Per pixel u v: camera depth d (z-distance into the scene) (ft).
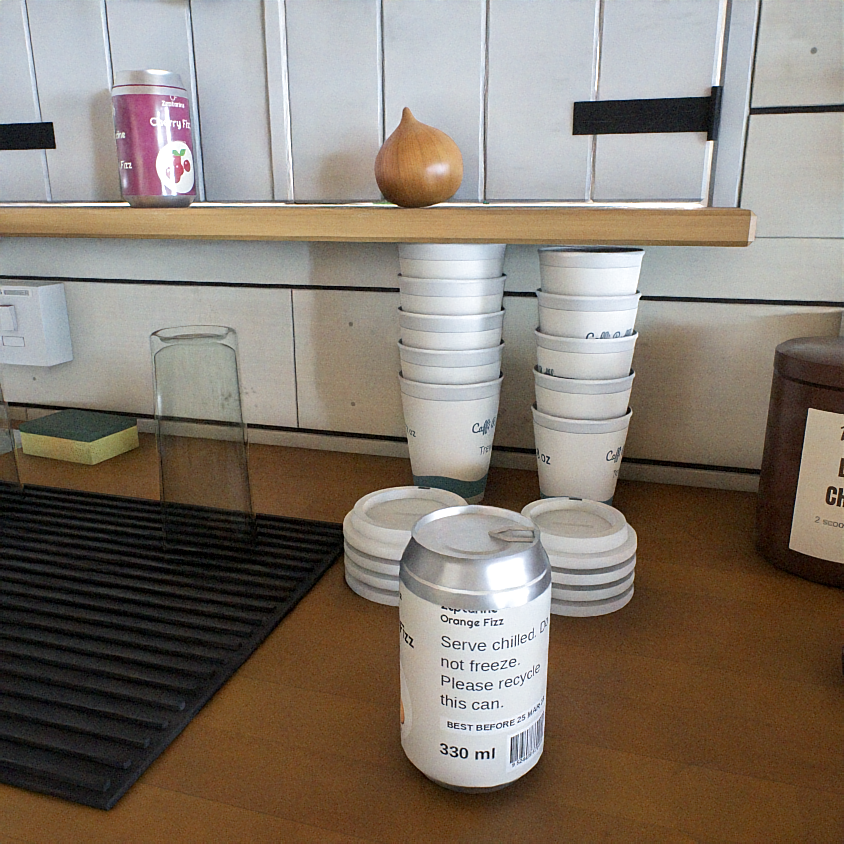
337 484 2.306
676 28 1.961
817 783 1.125
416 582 1.032
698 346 2.190
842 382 1.576
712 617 1.570
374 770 1.154
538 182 2.161
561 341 1.872
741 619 1.562
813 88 1.942
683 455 2.285
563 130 2.105
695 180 2.041
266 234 1.994
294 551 1.841
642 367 2.252
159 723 1.223
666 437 2.285
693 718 1.266
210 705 1.303
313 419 2.624
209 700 1.316
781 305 2.105
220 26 2.313
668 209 1.729
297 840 1.029
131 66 2.433
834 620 1.557
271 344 2.595
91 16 2.428
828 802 1.090
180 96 2.234
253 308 2.579
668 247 2.143
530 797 1.101
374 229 1.904
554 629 1.529
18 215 2.207
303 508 2.129
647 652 1.450
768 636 1.501
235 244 2.535
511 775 1.079
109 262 2.699
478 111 2.158
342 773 1.148
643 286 2.190
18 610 1.581
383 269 2.407
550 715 1.275
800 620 1.558
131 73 2.172
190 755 1.187
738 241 1.670
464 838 1.031
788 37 1.929
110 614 1.565
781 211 2.036
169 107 2.207
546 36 2.055
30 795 1.108
